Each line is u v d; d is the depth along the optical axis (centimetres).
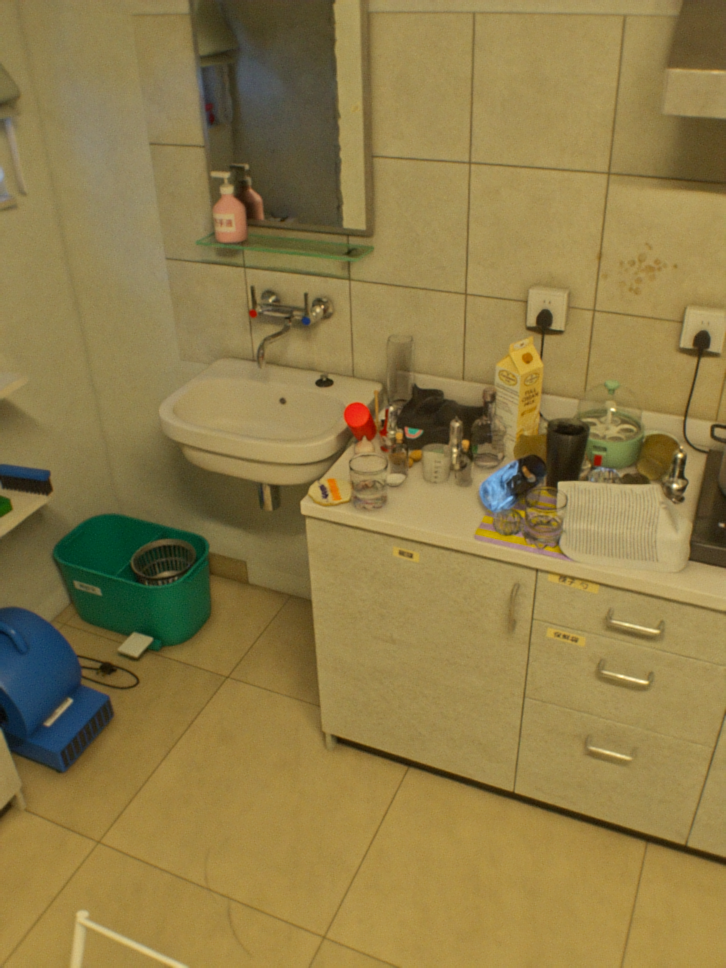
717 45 135.9
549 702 184.2
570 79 171.4
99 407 274.4
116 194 230.6
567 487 171.6
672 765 179.1
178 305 240.5
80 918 93.1
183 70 204.2
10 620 224.2
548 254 191.4
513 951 179.7
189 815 211.0
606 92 169.9
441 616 184.3
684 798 182.5
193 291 236.0
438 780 218.0
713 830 183.8
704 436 195.7
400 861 198.9
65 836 206.4
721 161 167.7
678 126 167.7
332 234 210.4
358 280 214.2
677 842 190.0
